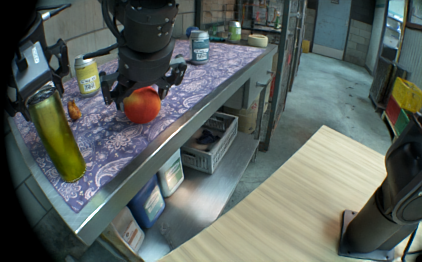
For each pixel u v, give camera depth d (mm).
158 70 237
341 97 2632
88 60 403
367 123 2068
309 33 4768
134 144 314
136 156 292
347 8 3979
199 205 915
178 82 341
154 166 309
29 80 110
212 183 1040
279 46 1181
